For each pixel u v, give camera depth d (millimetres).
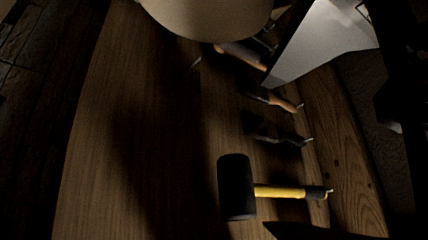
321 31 113
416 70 56
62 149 298
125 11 440
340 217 546
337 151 603
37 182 260
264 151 514
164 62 446
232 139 468
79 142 284
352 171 554
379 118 77
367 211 497
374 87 1161
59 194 242
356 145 562
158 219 305
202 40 100
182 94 438
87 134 295
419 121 71
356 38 117
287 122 631
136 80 386
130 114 351
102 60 360
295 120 665
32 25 337
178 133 393
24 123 277
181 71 464
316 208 541
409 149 73
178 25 90
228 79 551
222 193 338
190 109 434
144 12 474
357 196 526
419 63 56
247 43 696
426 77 53
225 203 328
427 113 70
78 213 246
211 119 457
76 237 233
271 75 144
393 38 75
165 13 82
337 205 562
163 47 463
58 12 383
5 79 283
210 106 471
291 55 128
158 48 453
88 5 434
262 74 665
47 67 332
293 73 143
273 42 827
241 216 314
